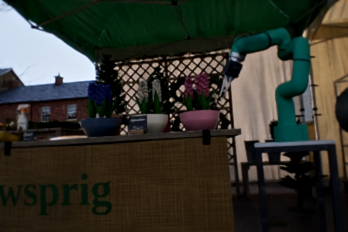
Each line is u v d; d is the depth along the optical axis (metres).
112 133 1.164
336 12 3.542
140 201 0.929
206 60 3.884
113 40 4.079
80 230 0.952
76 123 2.401
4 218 1.009
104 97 1.136
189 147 0.919
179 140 0.929
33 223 0.988
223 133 0.909
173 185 0.915
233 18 3.644
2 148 1.127
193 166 0.910
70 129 2.215
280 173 3.564
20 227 0.996
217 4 3.434
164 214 0.911
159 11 3.537
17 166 1.023
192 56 3.788
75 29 3.591
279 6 3.470
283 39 1.282
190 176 0.908
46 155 1.008
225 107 3.638
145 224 0.920
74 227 0.956
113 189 0.948
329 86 3.581
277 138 1.242
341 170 3.451
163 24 3.732
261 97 3.700
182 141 0.927
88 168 0.971
